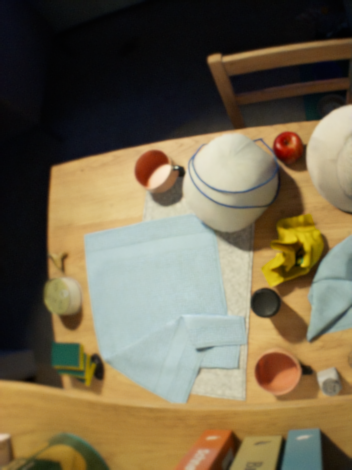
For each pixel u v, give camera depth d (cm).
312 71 172.8
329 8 182.5
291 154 87.3
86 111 182.8
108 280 90.5
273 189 88.3
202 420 30.5
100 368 85.8
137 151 96.0
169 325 86.1
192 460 22.9
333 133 65.8
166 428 30.4
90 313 89.6
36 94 146.6
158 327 87.6
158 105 180.0
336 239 89.7
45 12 164.8
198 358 85.3
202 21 188.0
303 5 186.4
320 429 29.9
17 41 129.6
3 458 29.5
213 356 85.5
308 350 85.9
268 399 84.4
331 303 85.6
